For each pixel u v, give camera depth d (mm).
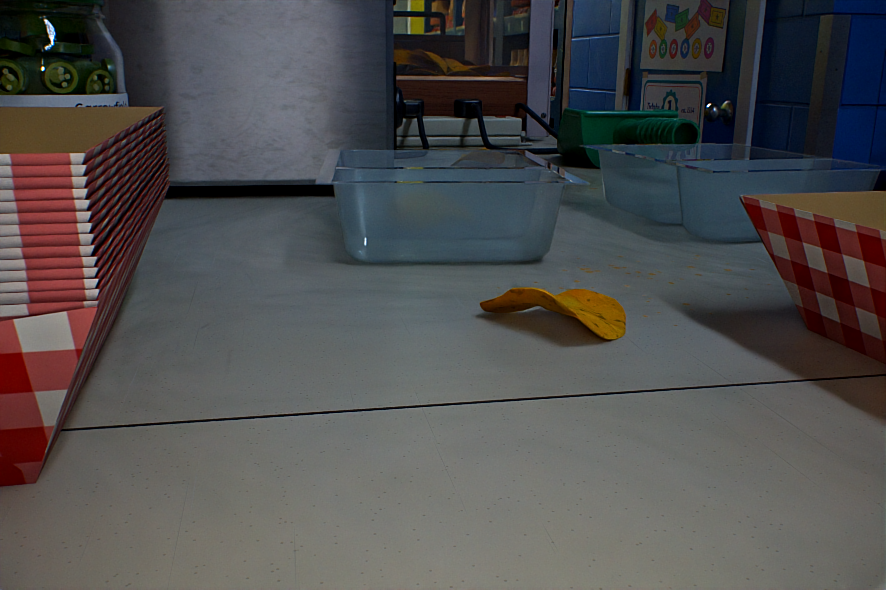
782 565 164
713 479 198
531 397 246
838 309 290
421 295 355
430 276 388
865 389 256
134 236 232
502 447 214
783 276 314
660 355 284
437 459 207
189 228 494
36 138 317
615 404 242
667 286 375
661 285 377
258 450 210
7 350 167
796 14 2043
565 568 162
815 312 305
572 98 3587
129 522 176
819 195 325
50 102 421
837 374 268
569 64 3606
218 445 213
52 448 210
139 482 193
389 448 212
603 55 3235
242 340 294
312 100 593
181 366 268
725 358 282
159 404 238
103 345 287
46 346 168
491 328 311
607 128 807
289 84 587
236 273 388
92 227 165
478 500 187
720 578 160
